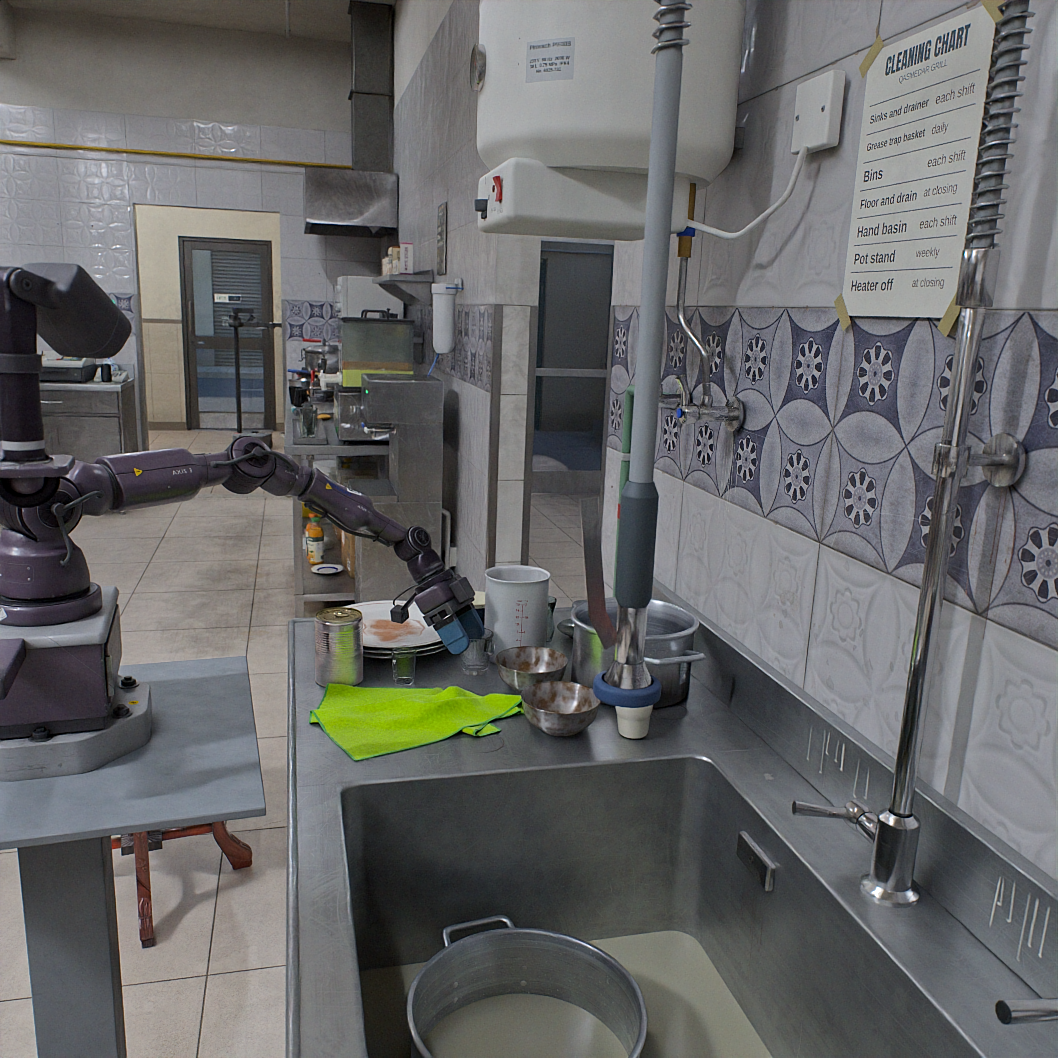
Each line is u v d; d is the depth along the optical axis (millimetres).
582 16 1186
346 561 4601
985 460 883
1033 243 864
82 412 6226
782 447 1314
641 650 836
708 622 1519
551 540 6236
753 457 1398
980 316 840
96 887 1243
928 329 1009
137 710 1213
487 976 1182
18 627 1125
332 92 6695
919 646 916
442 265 4129
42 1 5990
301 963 844
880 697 1105
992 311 916
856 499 1144
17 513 1108
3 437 694
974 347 846
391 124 6113
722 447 1498
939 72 972
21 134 6300
